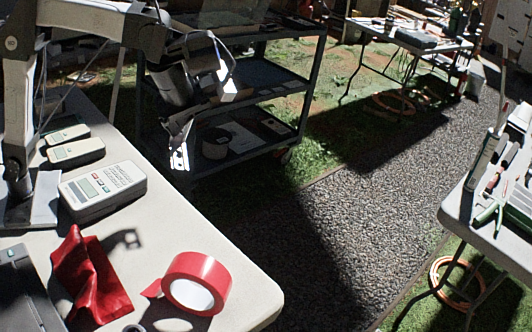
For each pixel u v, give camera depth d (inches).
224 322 24.48
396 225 82.55
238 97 70.54
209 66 24.22
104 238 28.54
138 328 18.58
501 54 333.55
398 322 59.30
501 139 56.82
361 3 227.40
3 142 24.69
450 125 137.40
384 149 111.00
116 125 97.01
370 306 62.65
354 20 119.09
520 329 58.68
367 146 110.14
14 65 21.57
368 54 196.84
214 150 76.25
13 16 19.23
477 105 168.97
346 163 99.98
